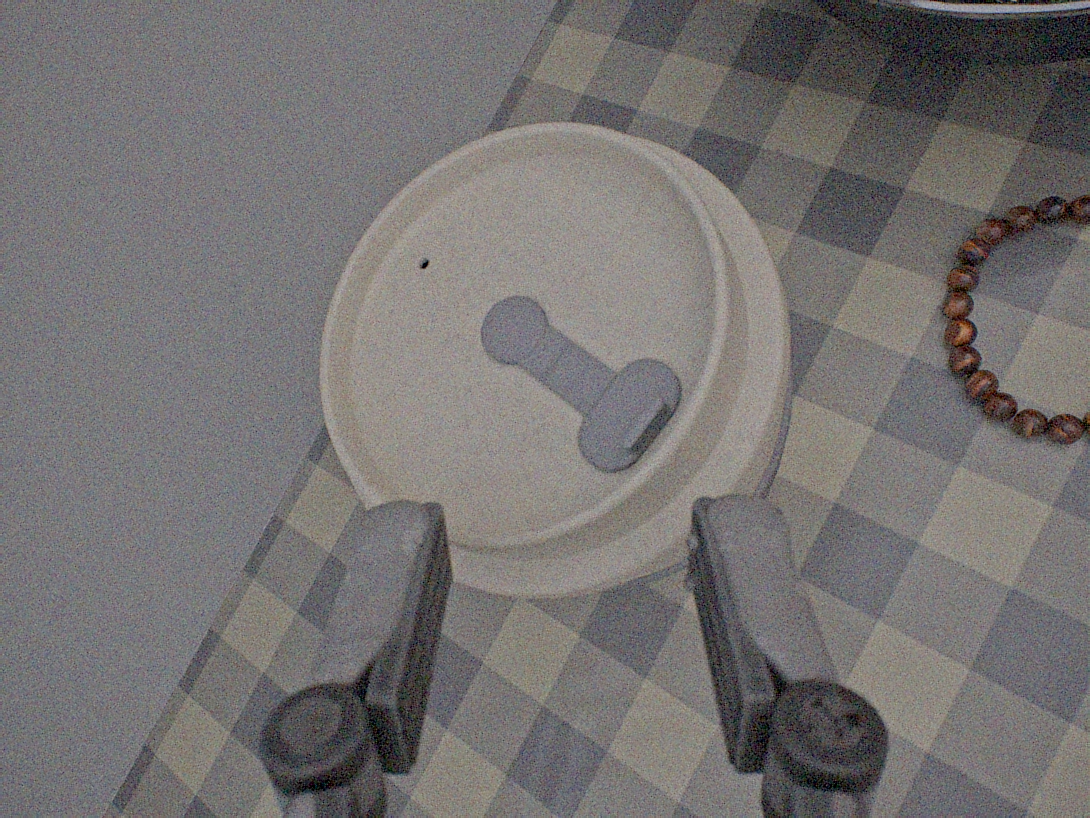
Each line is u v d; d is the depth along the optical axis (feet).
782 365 0.458
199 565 0.927
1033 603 0.685
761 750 0.325
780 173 0.860
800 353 0.806
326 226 0.869
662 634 0.789
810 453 0.779
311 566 0.954
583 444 0.462
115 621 0.862
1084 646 0.665
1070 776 0.648
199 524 0.900
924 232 0.791
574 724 0.799
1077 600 0.674
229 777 0.926
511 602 0.853
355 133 0.848
